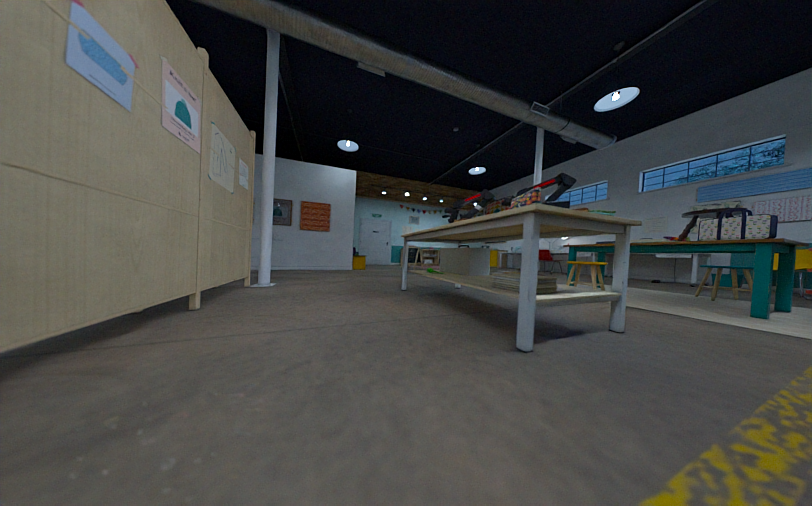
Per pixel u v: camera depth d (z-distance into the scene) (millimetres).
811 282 2692
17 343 524
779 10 2142
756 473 366
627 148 4428
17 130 509
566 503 314
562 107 3600
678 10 2166
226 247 1589
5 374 584
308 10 1812
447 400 530
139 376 592
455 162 5835
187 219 1136
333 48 2043
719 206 3336
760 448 417
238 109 3887
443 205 7801
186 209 1125
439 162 5863
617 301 1064
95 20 663
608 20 2275
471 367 690
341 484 331
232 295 1673
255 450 383
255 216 3795
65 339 811
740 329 1171
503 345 870
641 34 2406
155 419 446
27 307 540
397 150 5253
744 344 954
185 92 1075
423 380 611
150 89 872
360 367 671
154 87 891
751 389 613
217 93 1374
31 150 534
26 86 521
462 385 593
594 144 3610
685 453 401
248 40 2602
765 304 1388
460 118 3964
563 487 336
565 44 2542
